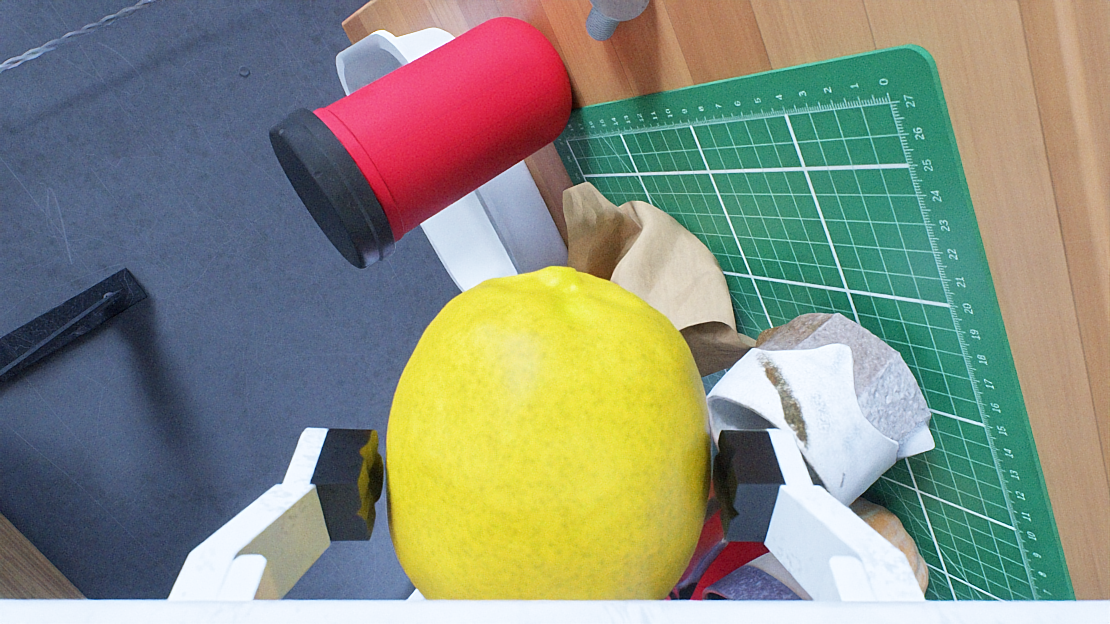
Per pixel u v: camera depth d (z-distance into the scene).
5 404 0.501
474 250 0.561
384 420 0.631
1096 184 0.182
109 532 0.544
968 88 0.193
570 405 0.136
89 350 0.519
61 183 0.496
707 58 0.264
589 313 0.148
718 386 0.272
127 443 0.540
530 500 0.135
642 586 0.147
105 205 0.509
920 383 0.269
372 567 0.648
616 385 0.138
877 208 0.237
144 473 0.549
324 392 0.603
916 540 0.331
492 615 0.112
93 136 0.500
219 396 0.565
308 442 0.152
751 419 0.303
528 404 0.136
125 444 0.539
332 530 0.152
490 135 0.317
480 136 0.314
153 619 0.111
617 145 0.341
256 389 0.577
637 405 0.138
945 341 0.247
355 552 0.638
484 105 0.312
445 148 0.307
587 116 0.347
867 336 0.262
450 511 0.142
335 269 0.591
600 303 0.151
